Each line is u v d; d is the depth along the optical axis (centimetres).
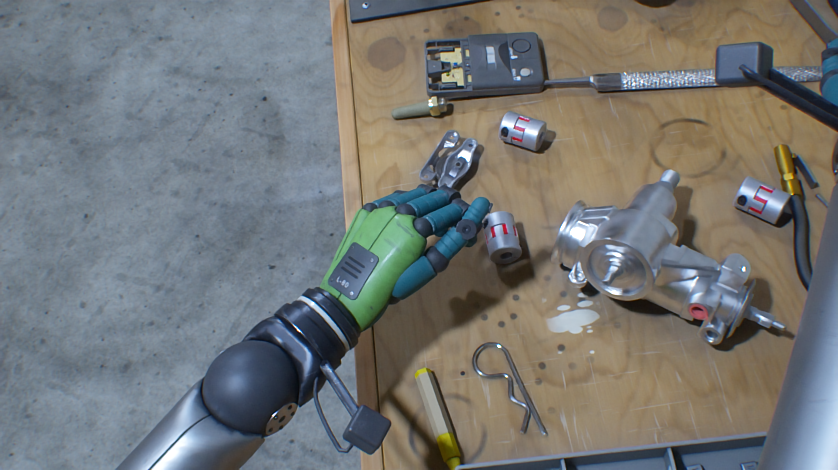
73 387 172.8
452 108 86.8
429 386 69.2
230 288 181.4
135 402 169.4
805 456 35.6
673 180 73.9
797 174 77.7
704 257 67.3
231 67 217.6
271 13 226.9
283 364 61.4
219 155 202.0
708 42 87.6
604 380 69.1
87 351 177.0
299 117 205.8
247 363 60.2
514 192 80.2
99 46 227.3
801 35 86.7
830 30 83.2
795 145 79.5
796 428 36.5
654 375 68.9
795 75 83.2
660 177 79.2
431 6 94.4
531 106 85.7
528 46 88.0
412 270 64.6
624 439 66.3
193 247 188.3
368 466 67.5
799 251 72.3
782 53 85.7
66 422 168.8
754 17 88.7
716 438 62.6
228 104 210.7
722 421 66.3
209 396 60.3
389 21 94.7
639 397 68.0
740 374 68.1
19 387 174.2
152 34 227.5
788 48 85.9
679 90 84.6
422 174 80.7
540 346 71.3
